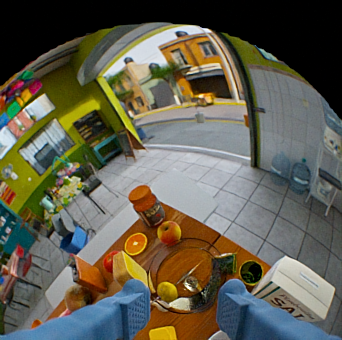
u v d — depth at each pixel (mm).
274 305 147
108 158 4162
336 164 455
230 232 1337
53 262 2336
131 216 749
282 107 572
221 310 86
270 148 1227
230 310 71
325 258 712
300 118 524
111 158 4227
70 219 1714
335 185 474
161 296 152
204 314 264
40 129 2230
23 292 2408
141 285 97
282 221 1130
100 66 1112
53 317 410
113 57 900
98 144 3395
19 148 2102
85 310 57
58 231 1688
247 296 76
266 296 151
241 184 1593
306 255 854
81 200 3221
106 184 3067
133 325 74
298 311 103
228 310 73
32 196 3130
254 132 1222
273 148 1187
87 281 320
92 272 372
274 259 1011
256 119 1037
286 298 111
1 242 2763
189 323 266
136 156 3380
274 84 402
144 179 2485
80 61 1007
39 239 3366
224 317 79
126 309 69
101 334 51
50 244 2791
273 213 1219
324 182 742
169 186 776
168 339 221
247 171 1672
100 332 51
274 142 1105
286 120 713
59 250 2445
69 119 2590
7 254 3138
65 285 688
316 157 699
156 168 2563
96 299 384
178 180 782
